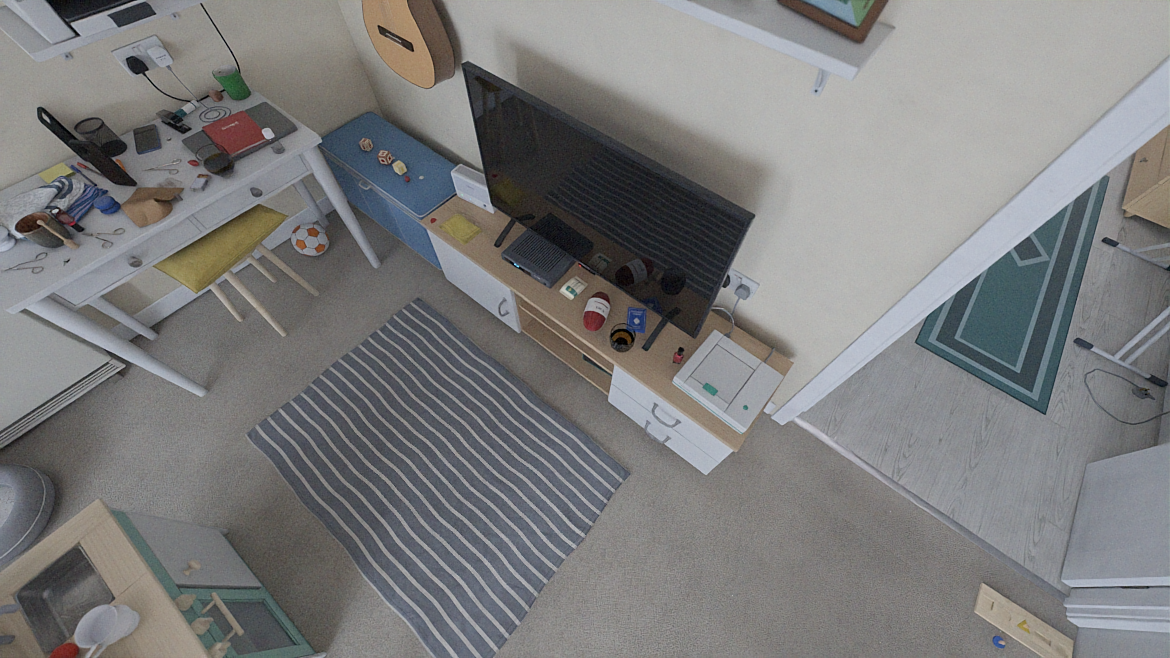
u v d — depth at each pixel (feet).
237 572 4.776
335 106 7.103
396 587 5.135
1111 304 7.546
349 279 7.320
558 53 4.438
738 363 4.846
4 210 4.394
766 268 4.596
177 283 6.737
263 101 5.704
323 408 6.186
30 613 3.524
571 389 6.467
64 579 3.793
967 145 2.848
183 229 4.926
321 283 7.263
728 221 3.541
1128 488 5.356
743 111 3.633
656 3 3.494
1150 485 5.143
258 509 5.535
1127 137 2.354
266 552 5.302
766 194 4.014
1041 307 7.445
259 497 5.605
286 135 5.378
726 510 5.699
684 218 3.825
